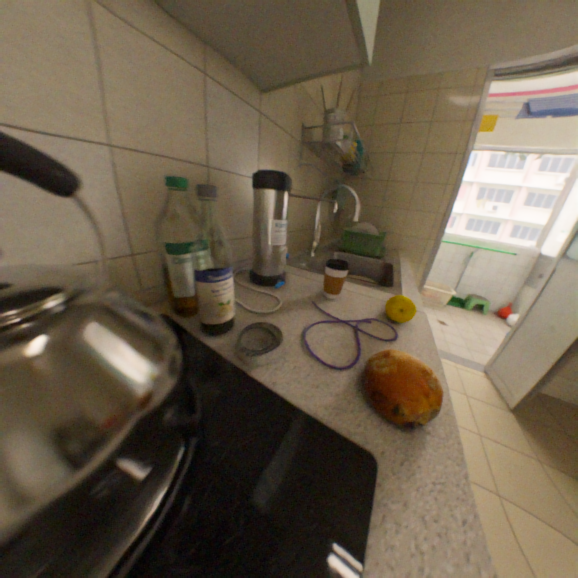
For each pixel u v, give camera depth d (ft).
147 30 0.815
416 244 4.360
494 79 2.853
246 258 2.120
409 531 0.379
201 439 0.536
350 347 1.042
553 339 2.830
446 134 3.426
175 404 0.445
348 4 0.771
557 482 2.178
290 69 1.300
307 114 2.379
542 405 3.345
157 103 0.981
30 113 0.604
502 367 3.813
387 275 3.088
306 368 0.877
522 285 6.887
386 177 4.276
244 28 0.957
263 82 1.483
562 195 5.625
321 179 3.370
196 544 0.331
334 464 0.504
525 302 6.490
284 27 0.939
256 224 1.565
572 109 3.758
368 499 0.428
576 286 2.636
